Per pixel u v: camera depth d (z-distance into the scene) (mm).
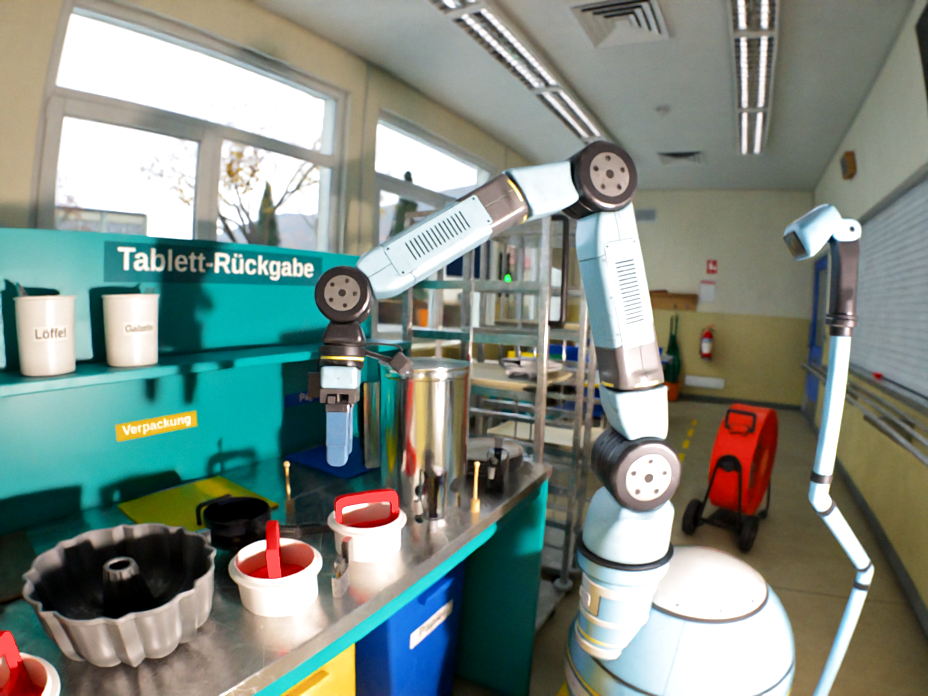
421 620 1150
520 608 1333
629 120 4145
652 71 3118
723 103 3475
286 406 1264
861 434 2978
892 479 2210
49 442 724
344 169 3177
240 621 557
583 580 849
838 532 669
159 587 586
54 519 722
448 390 907
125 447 871
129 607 471
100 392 818
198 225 2306
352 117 3139
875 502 2434
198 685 427
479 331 1889
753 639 733
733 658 711
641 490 765
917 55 1704
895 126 2238
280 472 1127
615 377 769
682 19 2377
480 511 972
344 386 623
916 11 1576
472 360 4171
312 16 2500
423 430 899
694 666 718
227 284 1071
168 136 2083
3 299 630
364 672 1128
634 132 4447
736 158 4821
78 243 748
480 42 2814
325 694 847
